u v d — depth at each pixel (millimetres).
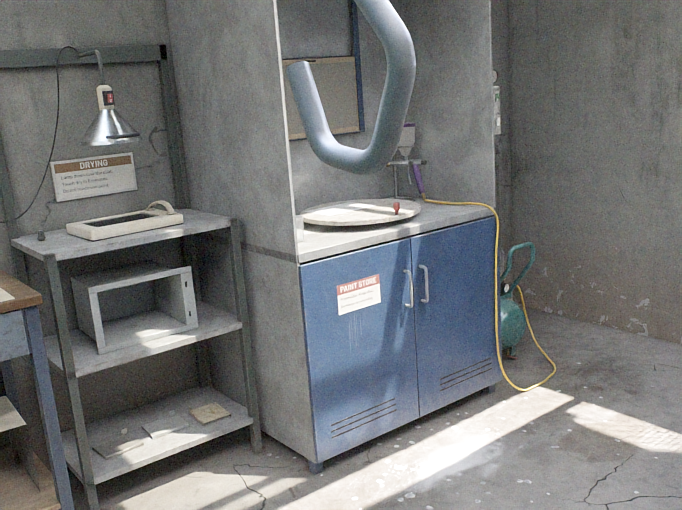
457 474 2659
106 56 2744
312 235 2794
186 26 2789
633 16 3545
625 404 3100
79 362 2486
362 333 2719
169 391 3152
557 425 2964
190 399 3094
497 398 3248
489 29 2928
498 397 3257
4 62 2533
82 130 2765
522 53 4099
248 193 2674
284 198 2487
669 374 3359
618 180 3788
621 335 3879
